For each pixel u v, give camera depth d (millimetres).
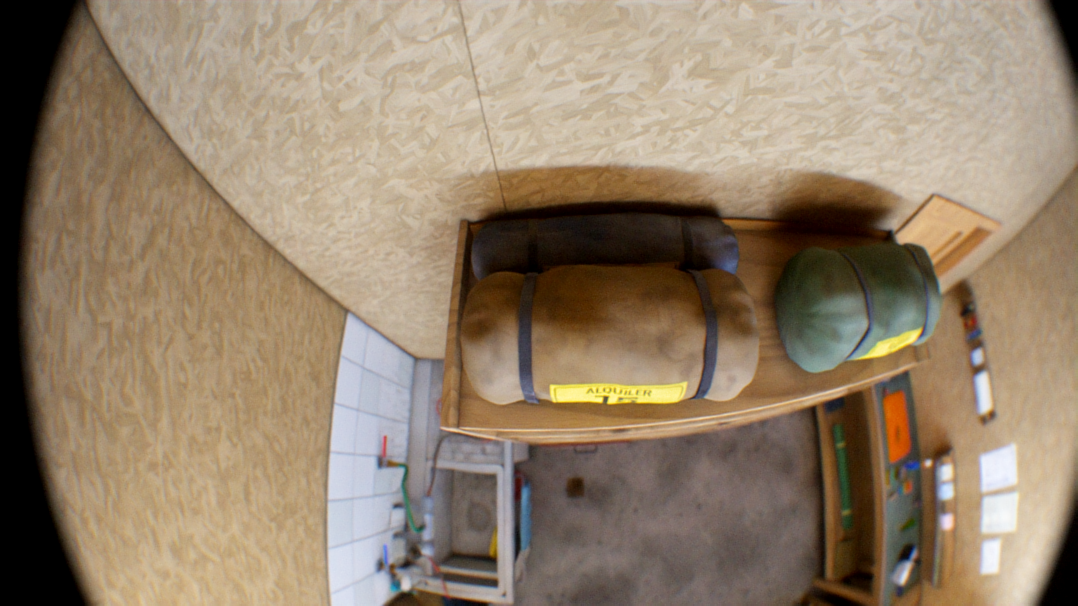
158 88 188
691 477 2097
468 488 1587
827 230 646
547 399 542
